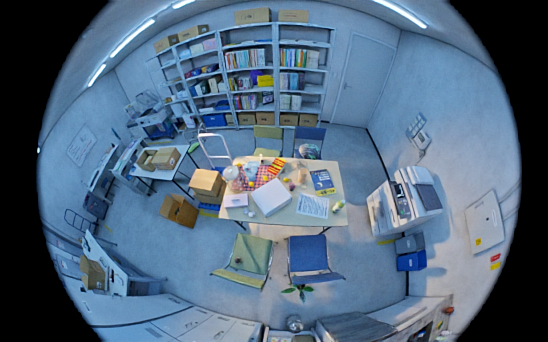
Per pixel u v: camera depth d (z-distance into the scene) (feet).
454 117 2.216
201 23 4.174
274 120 9.140
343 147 8.711
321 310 3.778
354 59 5.849
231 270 4.806
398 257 4.516
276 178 4.232
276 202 3.801
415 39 2.543
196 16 3.674
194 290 4.081
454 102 2.004
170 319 1.855
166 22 2.748
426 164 4.159
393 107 6.266
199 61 6.363
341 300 3.944
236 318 3.541
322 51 5.865
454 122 2.274
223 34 5.076
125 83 5.915
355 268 4.701
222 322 2.893
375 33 4.016
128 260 4.075
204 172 5.180
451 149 2.644
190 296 3.874
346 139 9.182
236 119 8.918
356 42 4.907
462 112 1.735
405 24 2.101
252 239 4.318
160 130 9.422
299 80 6.517
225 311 3.708
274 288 4.436
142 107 8.620
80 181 3.270
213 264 4.889
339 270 4.737
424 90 3.520
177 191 6.876
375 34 4.070
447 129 2.724
